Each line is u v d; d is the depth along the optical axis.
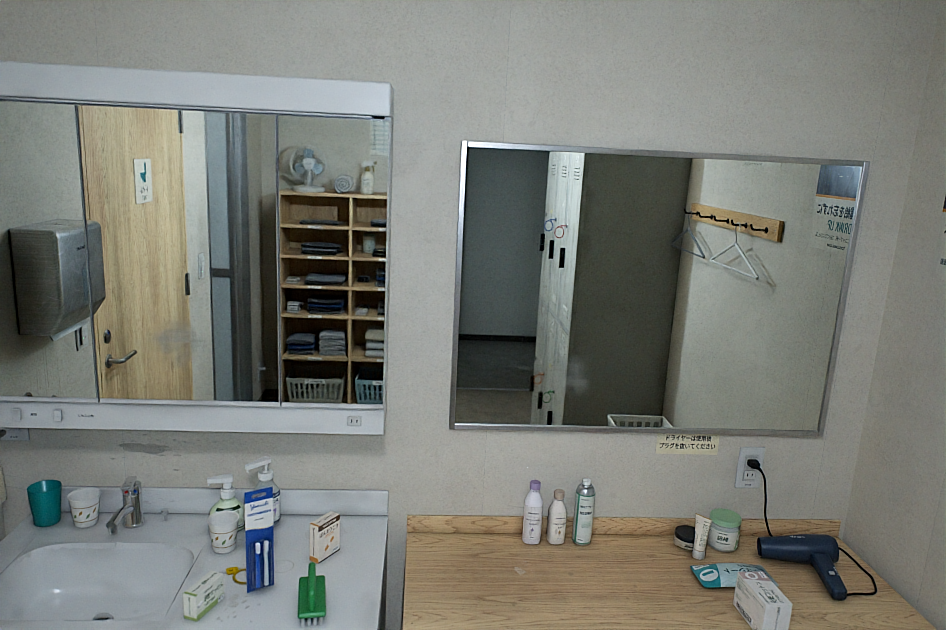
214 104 1.482
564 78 1.670
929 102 1.714
